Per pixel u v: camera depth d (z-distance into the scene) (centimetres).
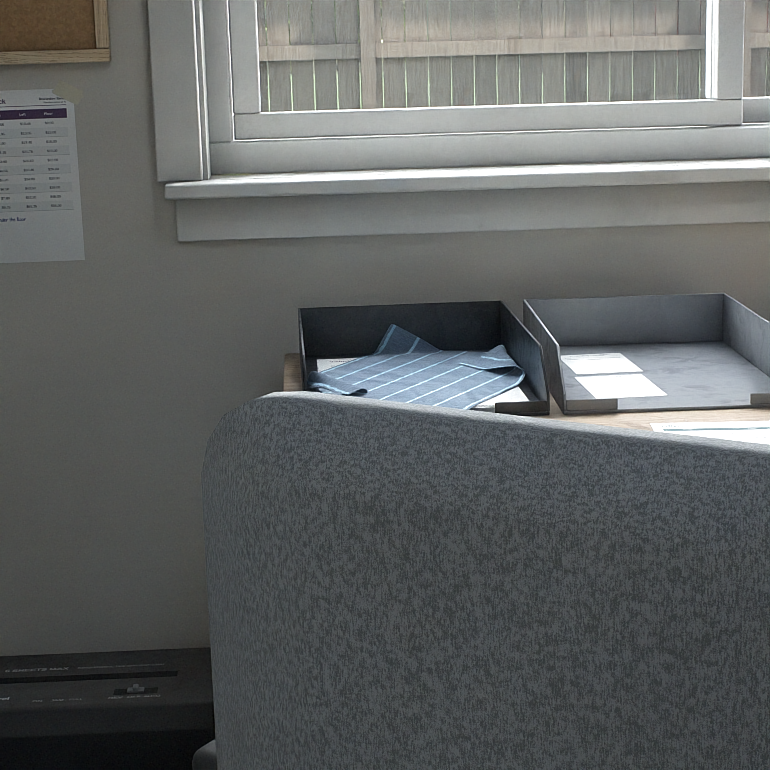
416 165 206.8
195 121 196.1
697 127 209.4
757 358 182.0
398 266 203.0
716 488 68.8
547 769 75.6
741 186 201.7
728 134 208.0
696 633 69.9
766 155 208.9
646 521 70.4
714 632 69.5
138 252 200.8
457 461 75.6
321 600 80.9
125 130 197.4
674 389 172.7
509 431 74.3
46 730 182.5
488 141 206.6
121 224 199.9
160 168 197.1
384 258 202.6
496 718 76.6
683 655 70.5
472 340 197.0
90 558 209.2
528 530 73.5
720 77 207.2
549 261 203.9
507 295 204.5
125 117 197.1
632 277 204.9
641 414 163.6
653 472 70.4
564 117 207.2
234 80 203.9
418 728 79.3
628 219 201.8
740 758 70.3
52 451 205.8
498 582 75.0
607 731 73.4
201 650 199.2
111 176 198.5
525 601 74.4
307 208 199.3
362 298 203.6
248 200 198.7
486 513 74.6
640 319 197.4
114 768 183.7
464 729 77.8
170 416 205.6
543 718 75.1
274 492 81.6
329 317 195.1
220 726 91.7
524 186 196.6
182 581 210.6
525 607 74.4
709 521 68.9
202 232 199.3
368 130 206.2
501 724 76.5
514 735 76.2
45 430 205.2
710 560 68.9
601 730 73.6
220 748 92.2
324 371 185.3
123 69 195.8
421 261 203.0
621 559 71.2
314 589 81.0
